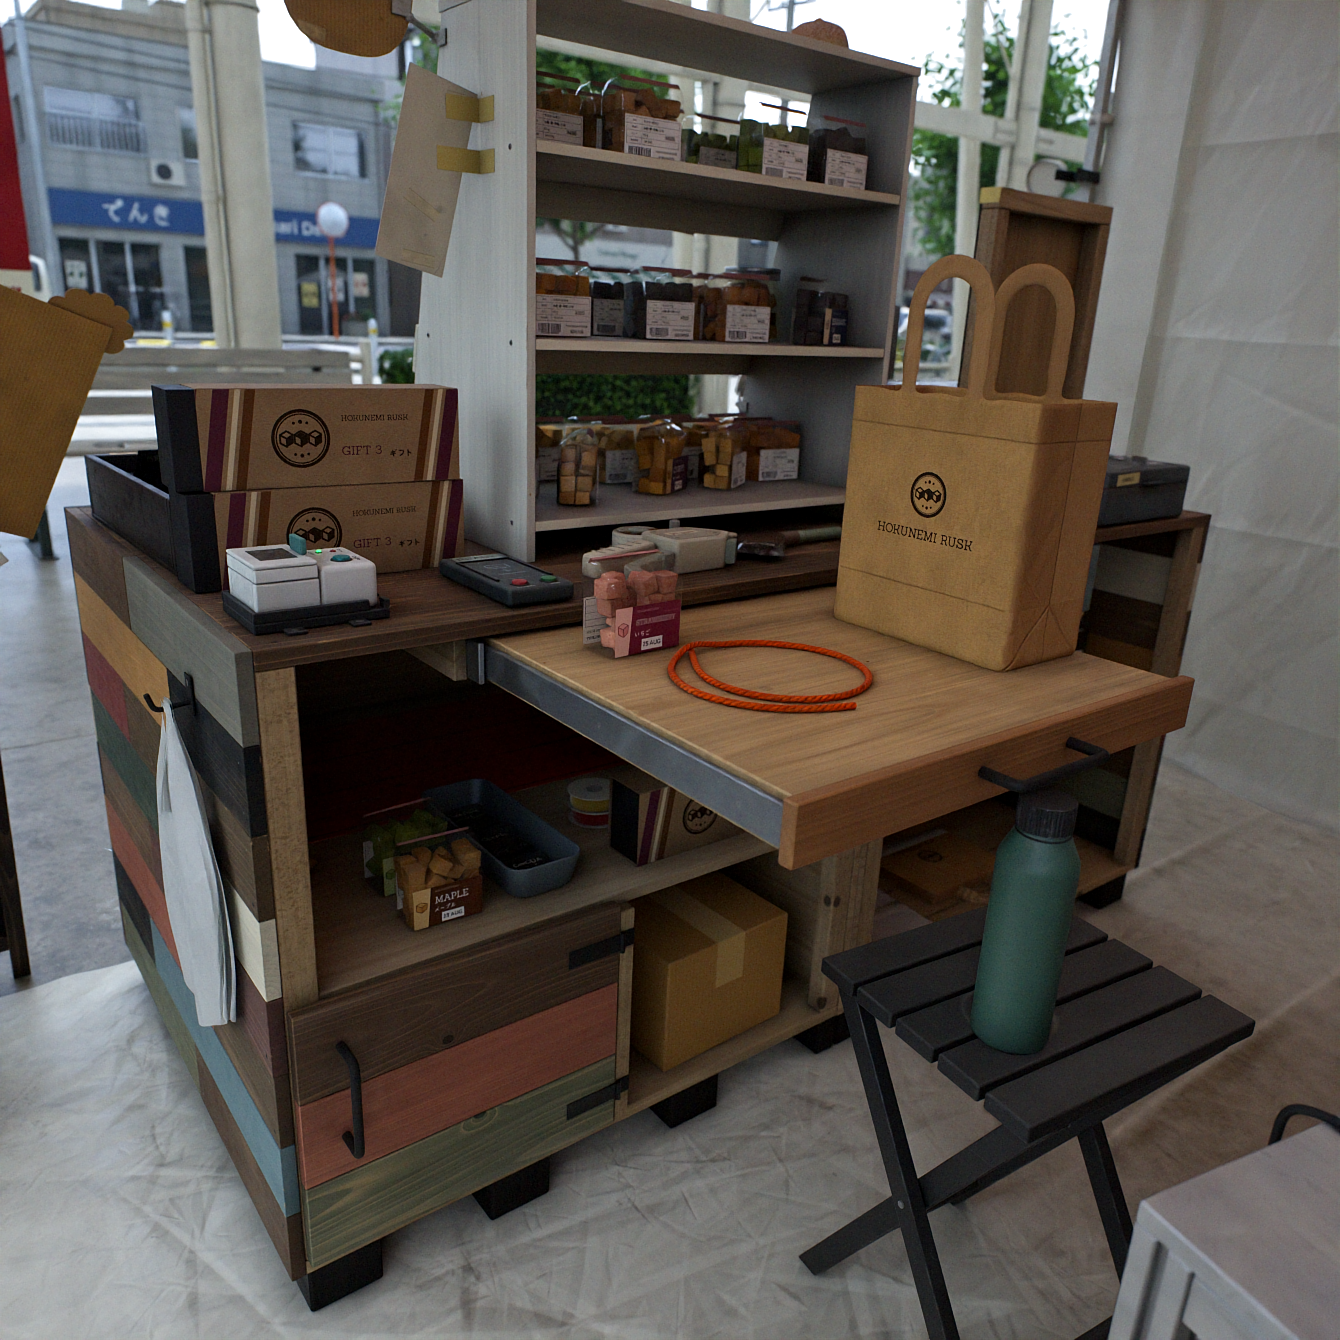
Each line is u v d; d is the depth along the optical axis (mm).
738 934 1461
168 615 1077
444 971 1115
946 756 814
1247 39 2413
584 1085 1292
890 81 1456
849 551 1157
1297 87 2350
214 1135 1414
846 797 751
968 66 9036
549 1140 1282
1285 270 2422
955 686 984
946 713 914
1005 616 1013
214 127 5637
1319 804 2515
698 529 1309
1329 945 1983
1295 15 2330
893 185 1480
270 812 965
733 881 1599
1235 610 2623
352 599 1005
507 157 1163
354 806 1449
